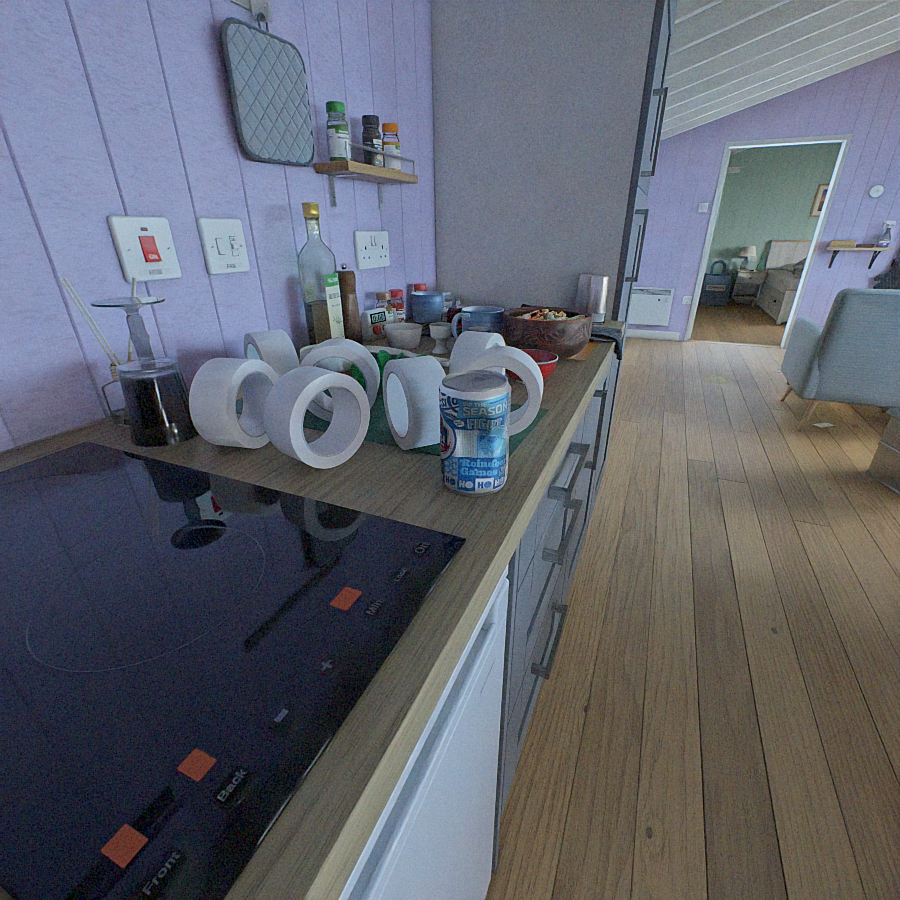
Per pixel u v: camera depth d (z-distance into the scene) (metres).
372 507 0.445
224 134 0.753
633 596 1.588
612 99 1.158
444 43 1.254
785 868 0.909
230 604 0.324
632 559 1.766
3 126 0.512
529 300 1.440
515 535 0.435
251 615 0.314
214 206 0.759
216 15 0.708
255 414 0.596
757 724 1.174
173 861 0.190
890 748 1.118
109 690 0.263
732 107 4.071
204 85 0.710
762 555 1.783
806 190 6.958
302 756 0.230
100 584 0.343
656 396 3.501
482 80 1.254
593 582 1.650
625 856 0.928
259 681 0.268
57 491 0.467
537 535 0.685
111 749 0.233
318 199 0.973
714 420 3.051
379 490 0.474
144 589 0.338
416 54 1.210
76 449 0.557
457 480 0.458
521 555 0.596
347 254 1.090
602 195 1.250
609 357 1.051
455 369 0.646
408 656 0.289
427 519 0.426
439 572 0.353
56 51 0.541
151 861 0.191
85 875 0.187
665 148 4.604
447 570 0.362
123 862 0.191
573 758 1.100
